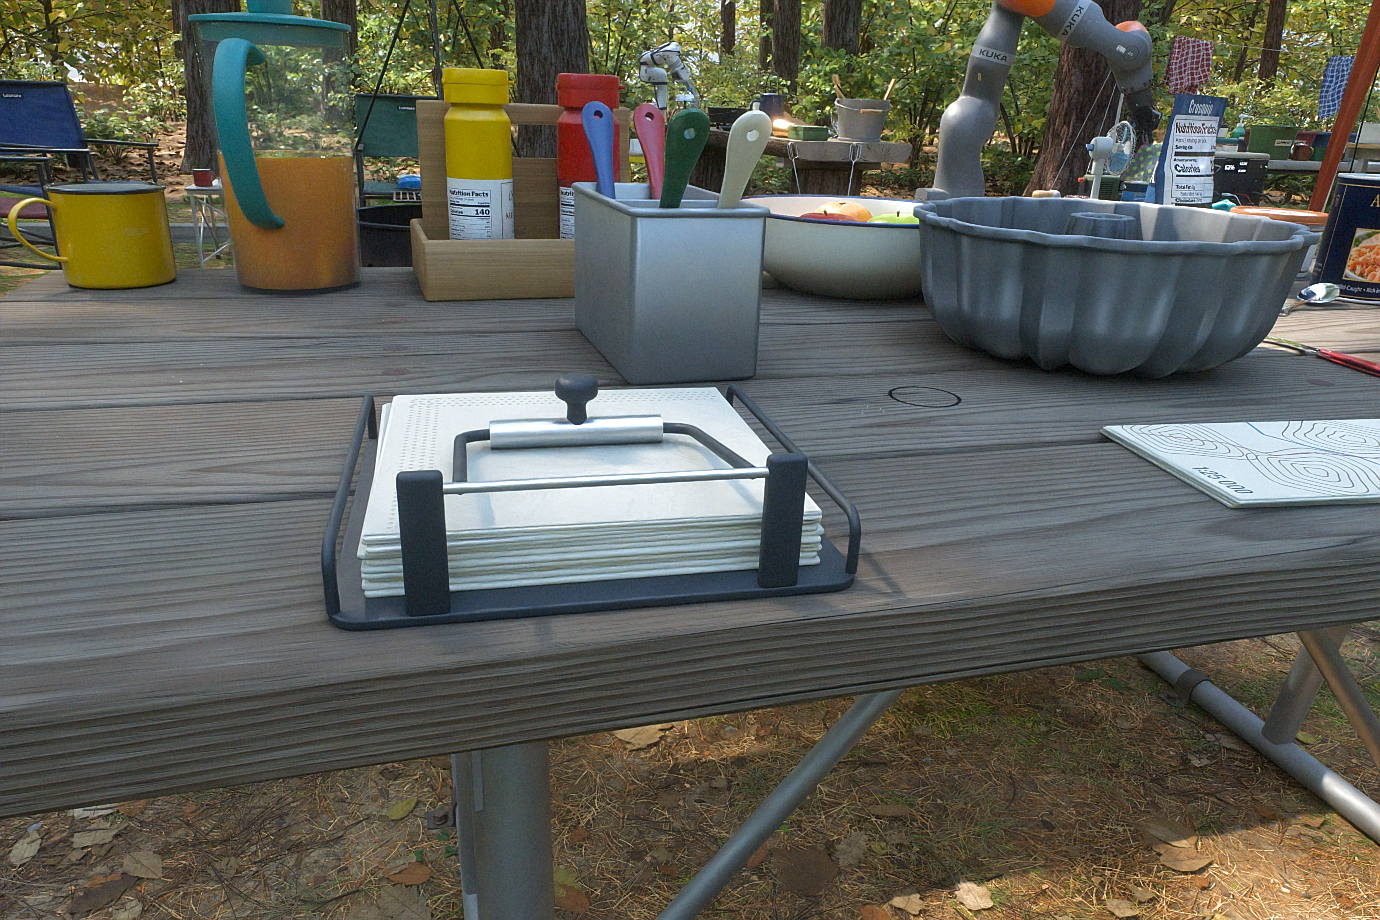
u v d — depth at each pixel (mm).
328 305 752
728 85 14975
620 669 308
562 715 309
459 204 778
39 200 743
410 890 1146
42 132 4650
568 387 382
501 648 297
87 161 4141
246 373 567
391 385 555
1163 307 577
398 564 314
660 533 332
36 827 1221
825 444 487
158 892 1130
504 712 302
